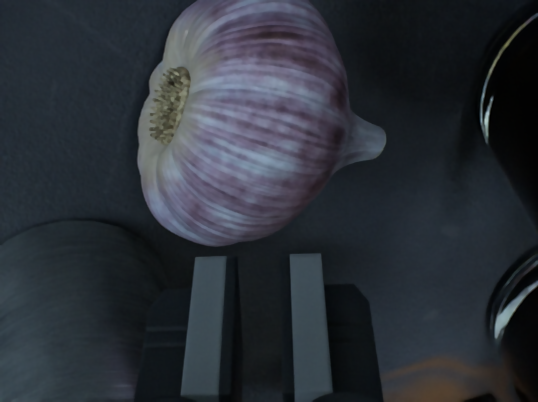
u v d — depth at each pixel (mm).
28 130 257
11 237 276
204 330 152
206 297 159
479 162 296
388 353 336
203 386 141
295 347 148
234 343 154
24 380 231
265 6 216
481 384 356
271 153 209
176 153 217
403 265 314
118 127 263
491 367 352
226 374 143
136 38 249
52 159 264
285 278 163
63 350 235
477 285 326
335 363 150
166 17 247
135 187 275
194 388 141
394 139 284
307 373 143
